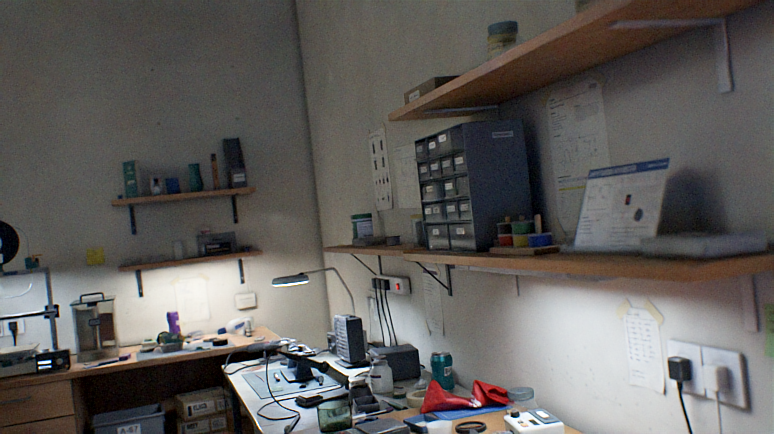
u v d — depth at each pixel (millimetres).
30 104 3464
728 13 1097
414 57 2349
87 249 3519
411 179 2487
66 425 2981
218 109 3725
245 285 3738
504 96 1706
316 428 1850
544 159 1664
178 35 3677
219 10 3741
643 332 1389
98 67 3559
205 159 3698
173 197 3406
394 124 2596
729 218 1157
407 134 2483
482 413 1818
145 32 3630
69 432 2983
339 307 3647
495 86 1545
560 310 1667
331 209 3592
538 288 1751
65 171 3501
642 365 1403
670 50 1243
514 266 1353
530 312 1801
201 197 3577
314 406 2156
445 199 1768
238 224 3737
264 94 3797
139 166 3462
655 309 1348
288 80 3837
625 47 1274
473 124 1630
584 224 1326
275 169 3802
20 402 2933
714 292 1205
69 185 3504
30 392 2945
